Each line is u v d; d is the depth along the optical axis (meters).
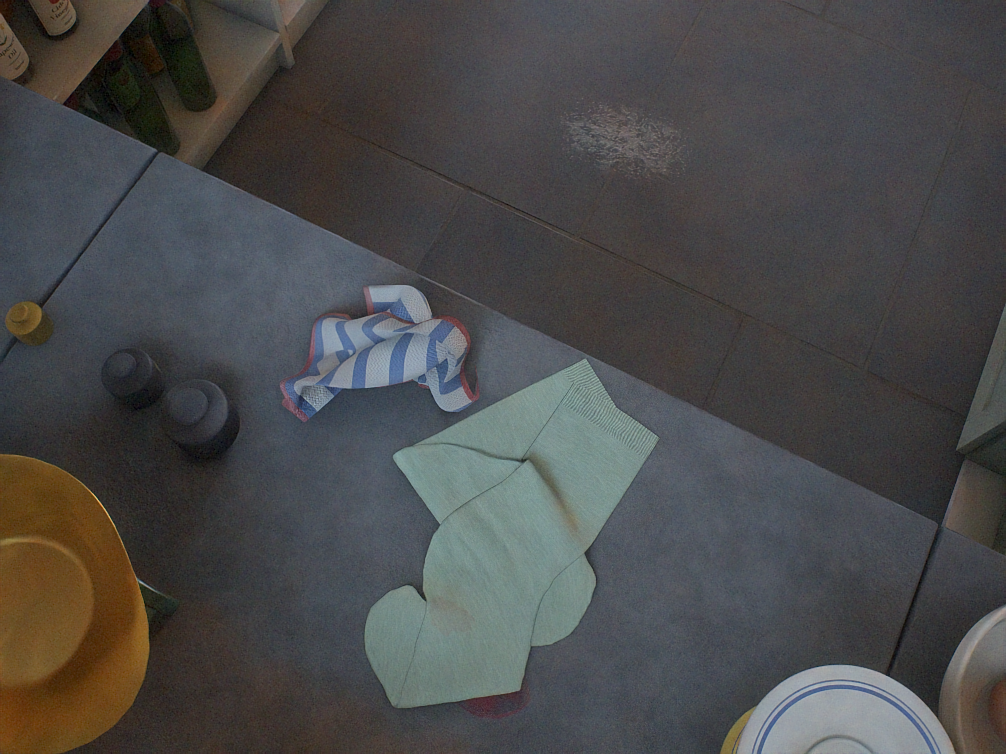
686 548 0.782
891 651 0.755
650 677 0.745
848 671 0.596
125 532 0.778
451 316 0.784
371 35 2.080
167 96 1.869
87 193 0.894
